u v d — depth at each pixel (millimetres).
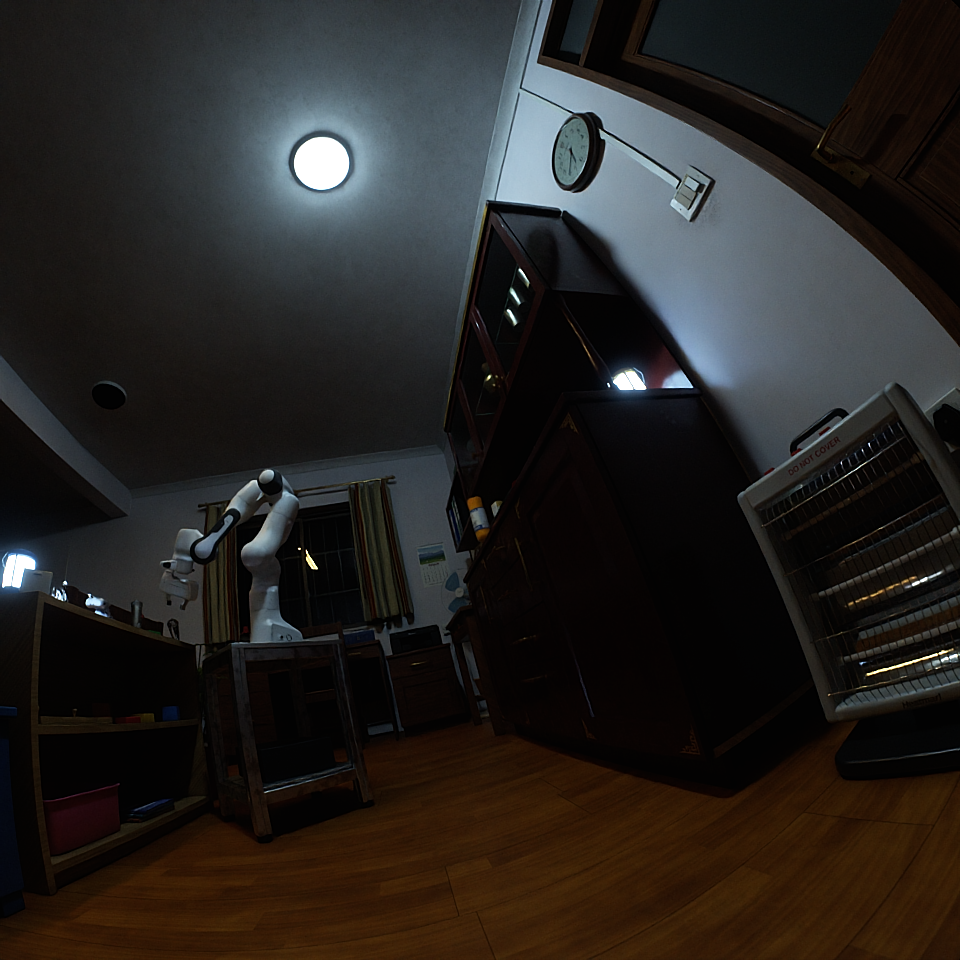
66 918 248
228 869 552
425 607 3508
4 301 1368
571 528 902
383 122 1504
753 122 636
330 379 3040
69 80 732
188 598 1248
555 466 936
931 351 398
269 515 1396
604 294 1114
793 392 698
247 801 786
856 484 460
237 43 956
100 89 843
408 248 2222
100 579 2940
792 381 695
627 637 724
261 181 1579
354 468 4084
